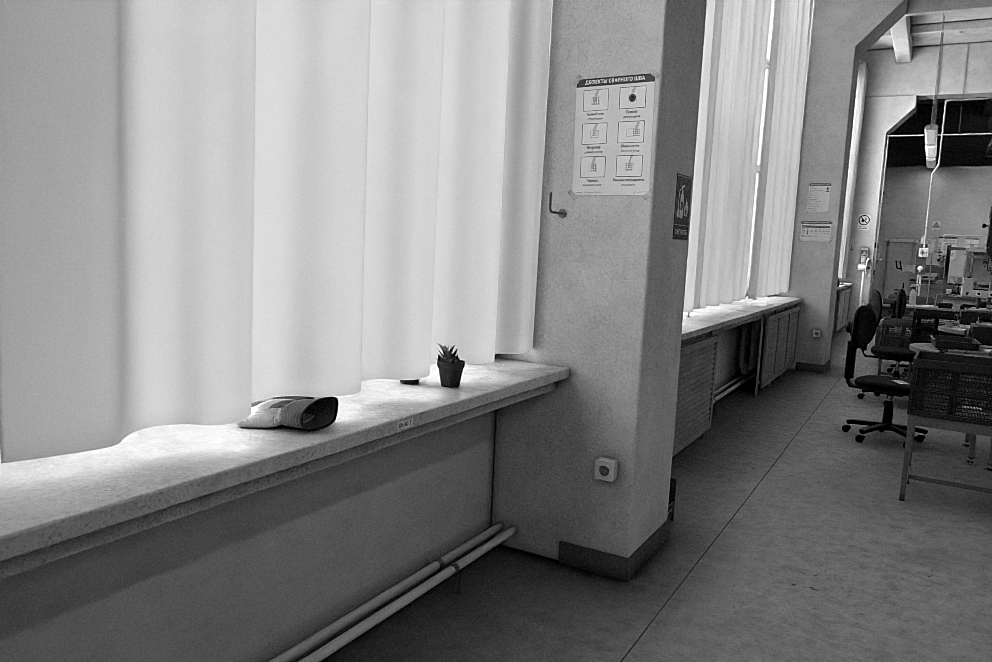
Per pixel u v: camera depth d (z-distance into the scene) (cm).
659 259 279.4
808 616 262.3
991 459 455.6
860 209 1304.8
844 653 238.9
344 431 180.5
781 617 260.8
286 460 161.8
